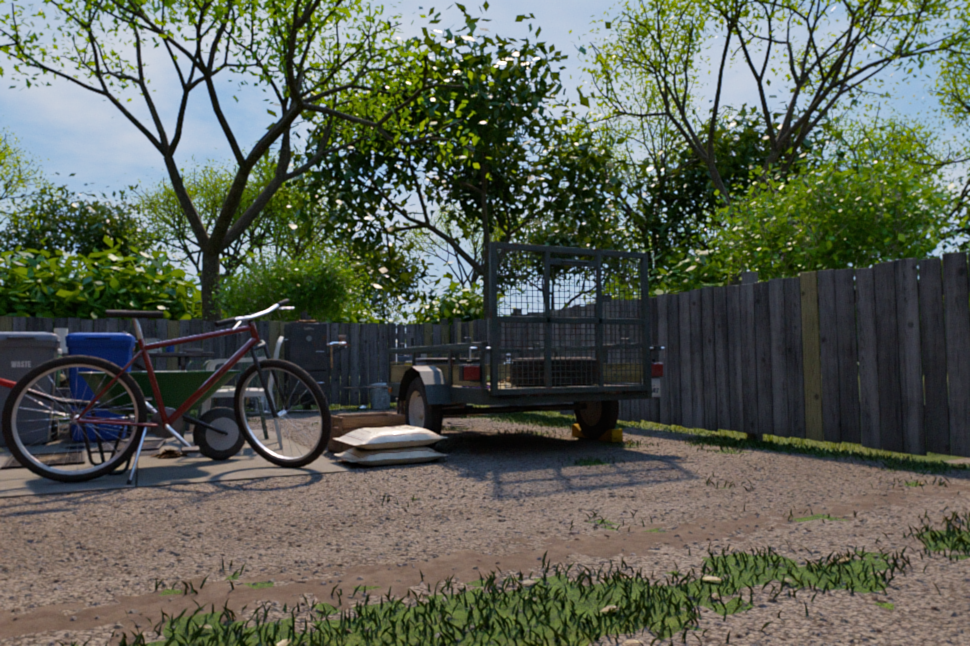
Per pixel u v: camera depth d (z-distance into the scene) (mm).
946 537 2377
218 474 3956
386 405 9813
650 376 4861
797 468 3998
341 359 10000
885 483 3496
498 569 2036
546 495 3268
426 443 4397
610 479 3688
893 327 4392
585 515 2839
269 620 1697
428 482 3641
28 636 1610
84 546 2414
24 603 1839
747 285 5457
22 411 5508
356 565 2157
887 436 4416
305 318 9449
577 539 2441
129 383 3802
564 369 4837
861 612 1711
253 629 1642
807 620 1659
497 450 4989
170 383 4166
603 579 1910
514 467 4168
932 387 4170
